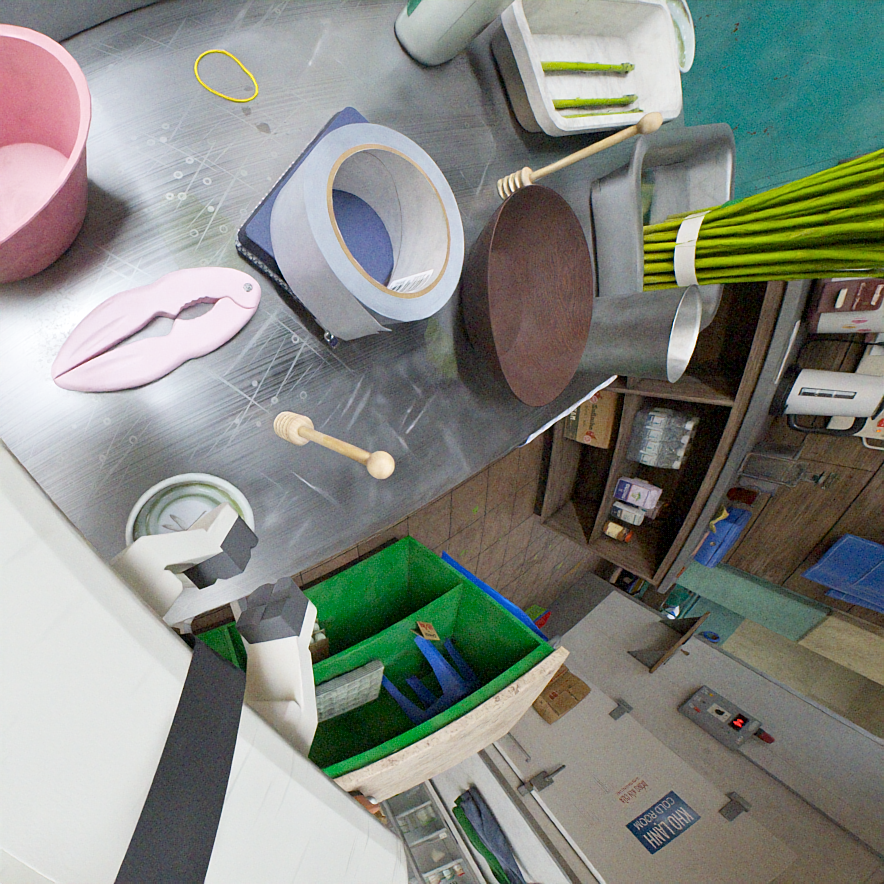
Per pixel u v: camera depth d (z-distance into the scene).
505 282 0.136
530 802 0.695
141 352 0.173
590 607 1.145
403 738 0.509
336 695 0.850
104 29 0.085
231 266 0.163
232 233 0.154
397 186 0.093
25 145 0.124
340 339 0.178
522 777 0.811
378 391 0.190
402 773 0.515
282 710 0.057
